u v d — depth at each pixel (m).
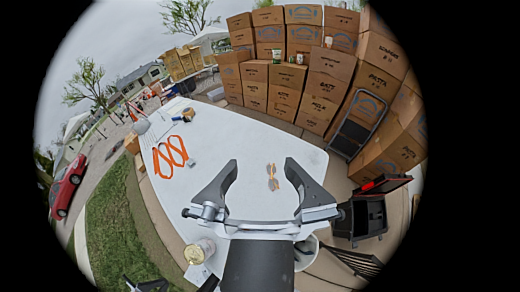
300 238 0.054
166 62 1.902
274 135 0.550
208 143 0.603
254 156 0.492
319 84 0.846
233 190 0.407
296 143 0.488
